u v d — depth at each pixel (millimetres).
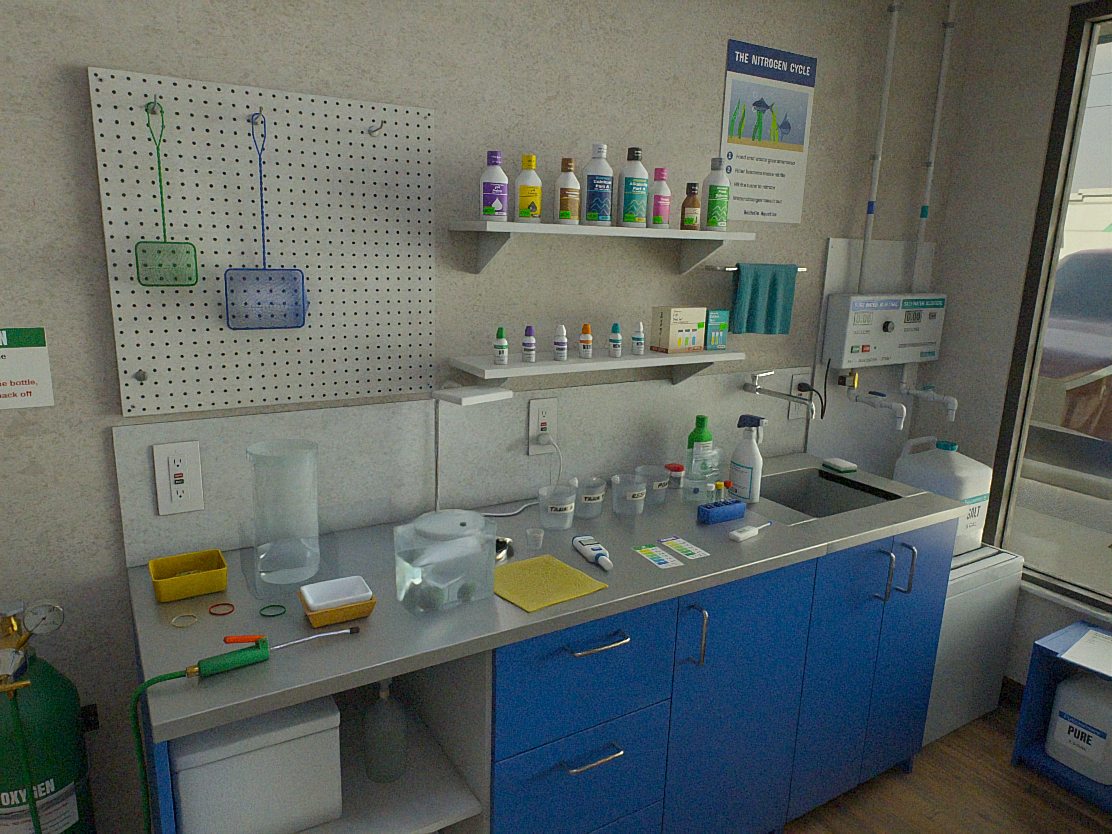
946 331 2819
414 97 1680
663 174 1934
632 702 1619
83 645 1561
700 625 1681
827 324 2527
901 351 2647
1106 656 2255
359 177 1637
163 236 1452
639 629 1584
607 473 2186
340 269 1657
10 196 1345
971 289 2725
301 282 1572
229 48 1474
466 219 1805
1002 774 2382
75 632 1548
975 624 2512
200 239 1501
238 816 1348
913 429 2959
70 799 1405
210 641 1299
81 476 1495
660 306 2049
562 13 1823
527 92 1818
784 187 2323
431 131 1698
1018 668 2710
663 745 1701
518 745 1476
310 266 1622
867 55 2395
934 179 2702
